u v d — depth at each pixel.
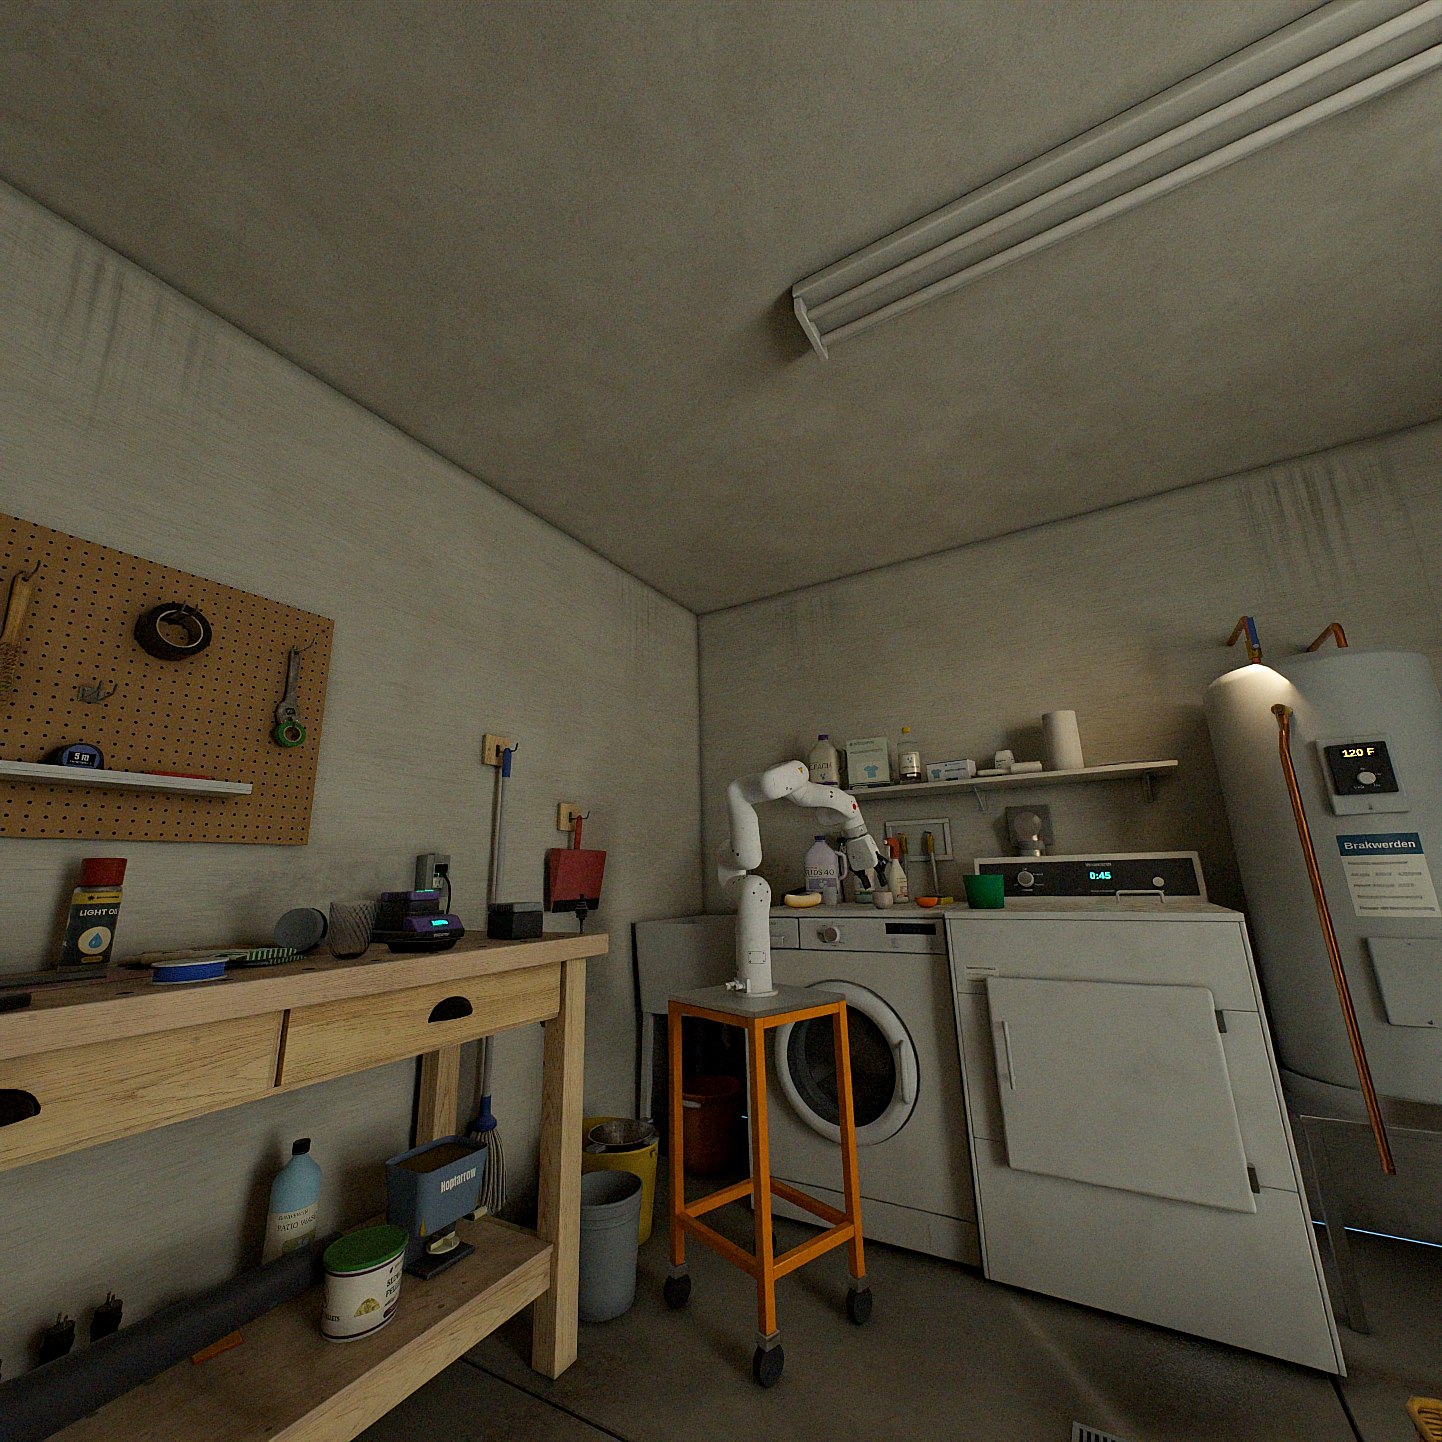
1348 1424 1.253
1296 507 2.297
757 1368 1.358
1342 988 1.577
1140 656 2.447
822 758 2.808
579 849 2.392
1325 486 2.268
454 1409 1.330
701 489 2.402
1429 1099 1.522
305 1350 1.151
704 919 3.033
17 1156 0.791
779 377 1.877
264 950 1.152
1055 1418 1.271
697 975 2.474
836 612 3.124
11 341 1.301
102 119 1.227
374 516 1.931
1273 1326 1.399
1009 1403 1.307
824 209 1.413
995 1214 1.681
